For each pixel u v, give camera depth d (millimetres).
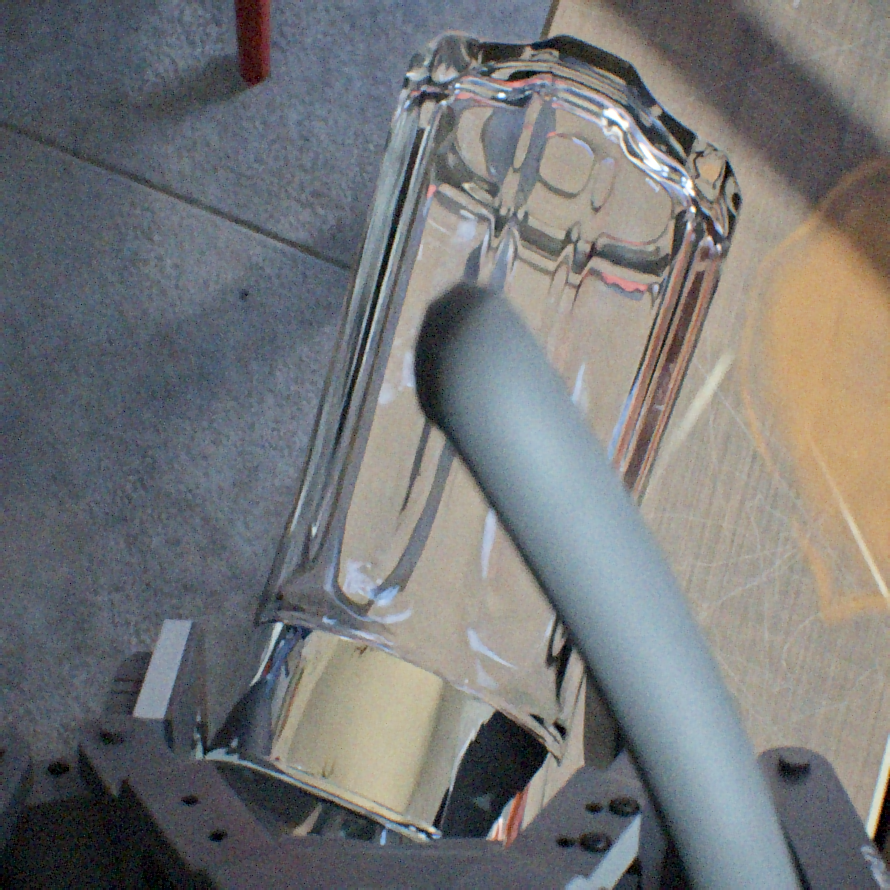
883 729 425
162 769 200
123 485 1213
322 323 1251
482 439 88
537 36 1324
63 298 1257
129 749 215
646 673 91
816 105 478
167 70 1315
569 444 89
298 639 254
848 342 456
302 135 1297
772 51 483
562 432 88
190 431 1226
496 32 1325
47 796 212
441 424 90
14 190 1284
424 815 240
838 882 188
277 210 1278
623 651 91
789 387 451
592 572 90
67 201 1281
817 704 427
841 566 438
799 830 200
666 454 447
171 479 1215
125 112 1304
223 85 1310
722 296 460
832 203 469
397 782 240
